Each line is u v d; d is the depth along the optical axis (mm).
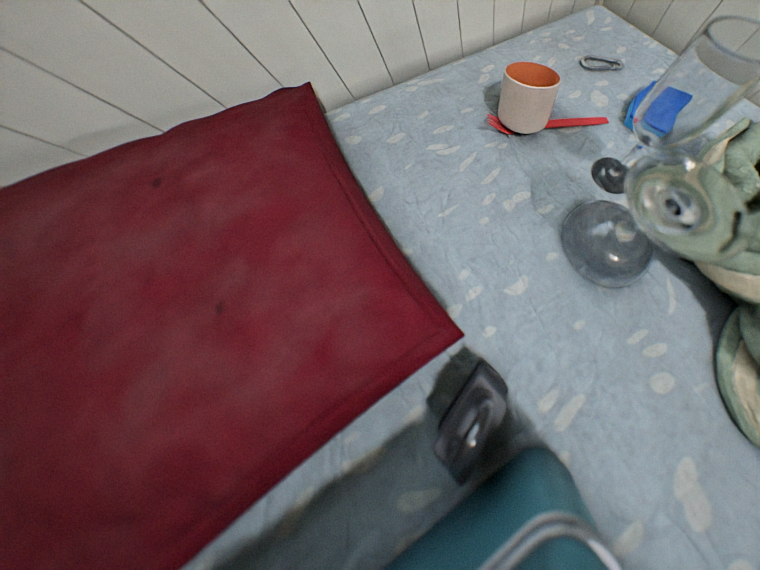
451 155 370
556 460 204
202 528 150
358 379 173
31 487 136
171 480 146
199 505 149
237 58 319
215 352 165
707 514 201
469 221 320
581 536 134
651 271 292
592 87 444
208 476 148
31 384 150
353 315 183
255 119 278
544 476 179
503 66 470
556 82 352
